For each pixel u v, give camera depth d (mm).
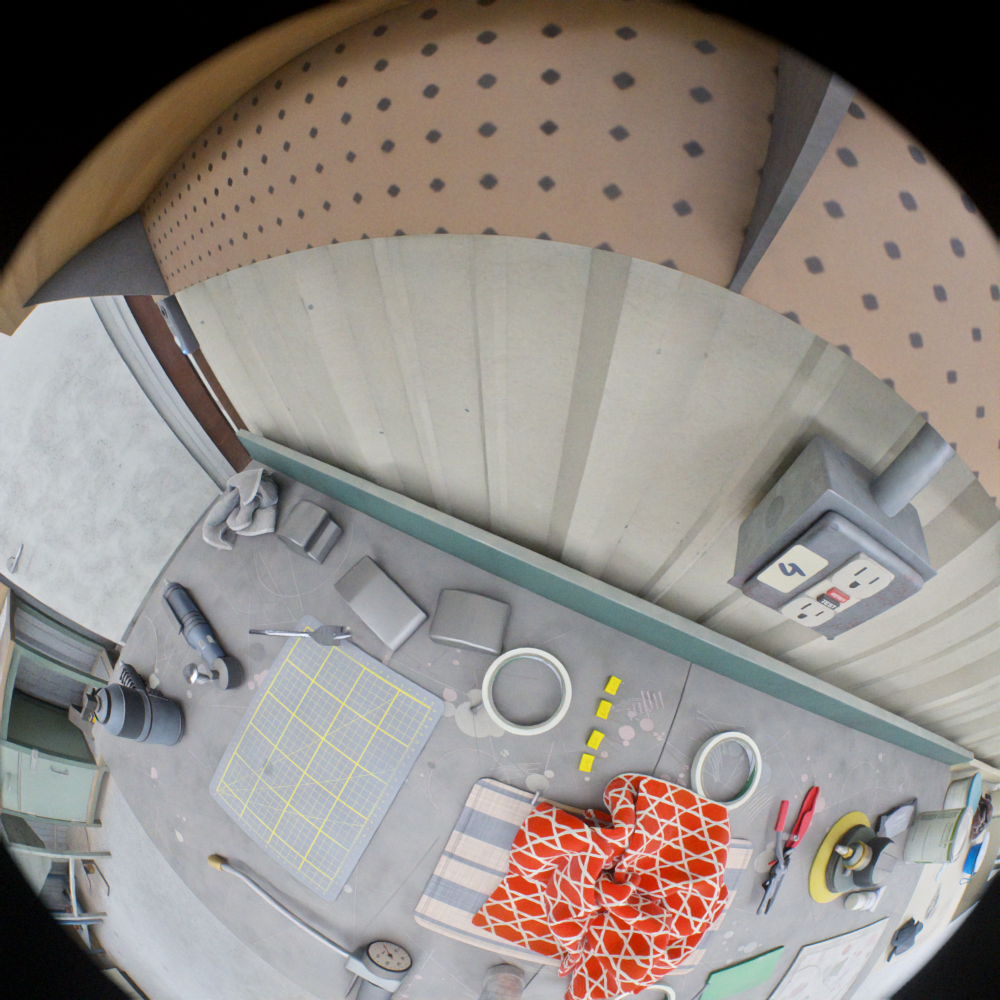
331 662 371
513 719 349
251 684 353
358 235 123
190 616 354
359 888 246
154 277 165
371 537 456
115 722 196
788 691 315
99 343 471
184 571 427
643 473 264
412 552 445
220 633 382
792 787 285
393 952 193
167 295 197
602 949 183
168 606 345
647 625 349
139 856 596
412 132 67
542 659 368
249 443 480
